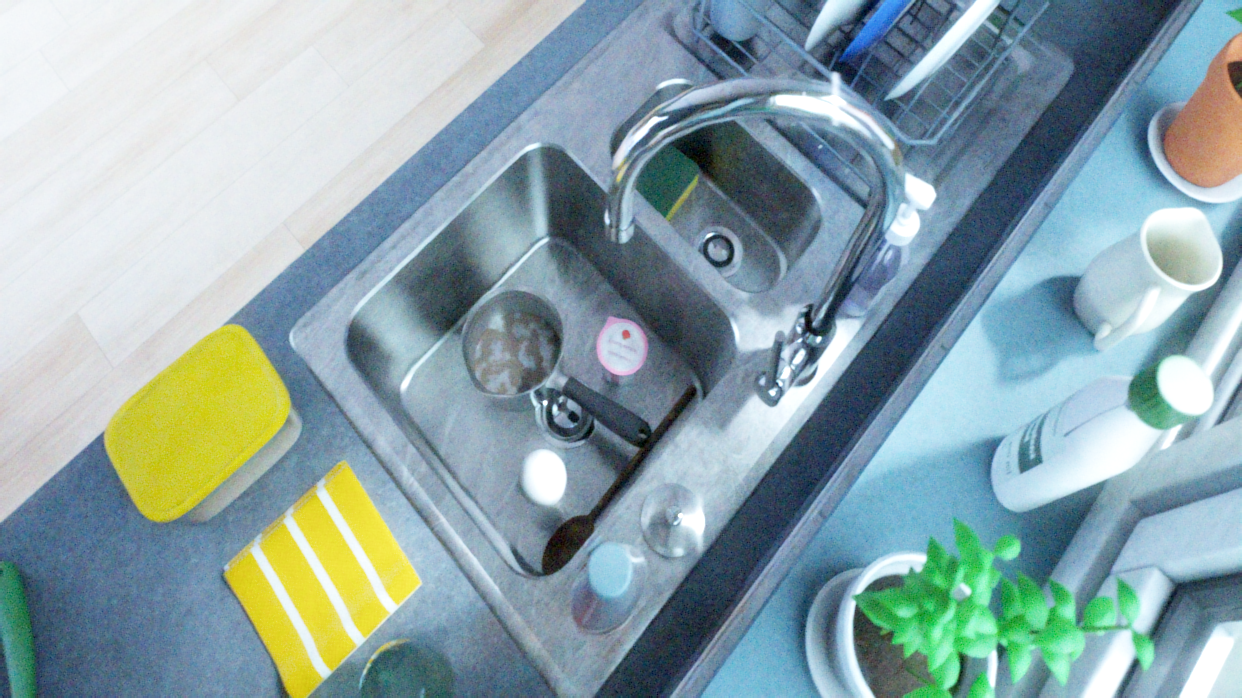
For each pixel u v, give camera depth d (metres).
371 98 2.044
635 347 0.913
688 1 0.978
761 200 0.956
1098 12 0.973
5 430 1.705
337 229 0.850
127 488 0.680
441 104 2.039
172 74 2.067
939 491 0.607
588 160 0.883
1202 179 0.692
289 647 0.686
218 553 0.722
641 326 0.997
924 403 0.633
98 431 1.706
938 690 0.397
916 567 0.500
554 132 0.897
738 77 0.446
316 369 0.785
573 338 0.990
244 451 0.693
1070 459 0.504
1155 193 0.709
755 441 0.763
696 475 0.750
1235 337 0.602
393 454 0.755
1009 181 0.880
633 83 0.923
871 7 0.861
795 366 0.717
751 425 0.769
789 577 0.582
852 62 0.923
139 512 0.735
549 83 0.925
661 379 0.970
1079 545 0.571
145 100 2.035
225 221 1.903
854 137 0.458
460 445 0.937
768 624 0.569
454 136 0.896
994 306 0.666
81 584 0.711
